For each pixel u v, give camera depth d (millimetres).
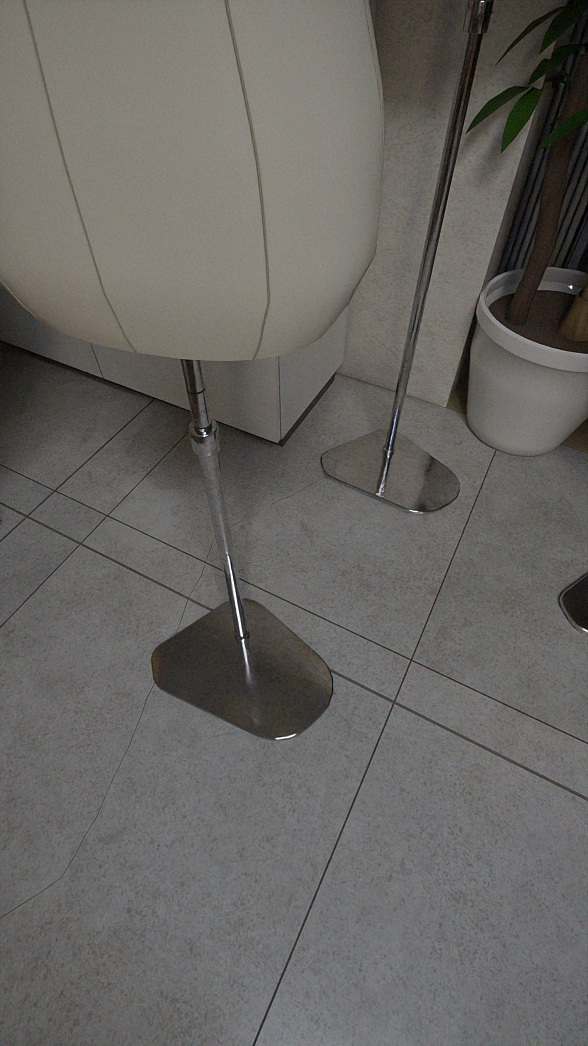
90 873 803
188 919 768
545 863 811
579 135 1116
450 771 896
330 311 386
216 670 994
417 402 1519
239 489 1306
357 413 1488
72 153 289
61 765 902
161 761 906
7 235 350
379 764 903
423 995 714
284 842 830
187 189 294
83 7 241
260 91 265
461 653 1031
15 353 1678
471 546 1195
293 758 909
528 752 915
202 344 387
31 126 285
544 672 1006
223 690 969
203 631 1045
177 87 260
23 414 1488
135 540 1207
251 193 297
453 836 835
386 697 976
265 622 1057
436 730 939
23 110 280
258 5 244
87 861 813
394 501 1260
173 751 917
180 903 780
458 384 1573
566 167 965
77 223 322
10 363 1644
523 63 901
